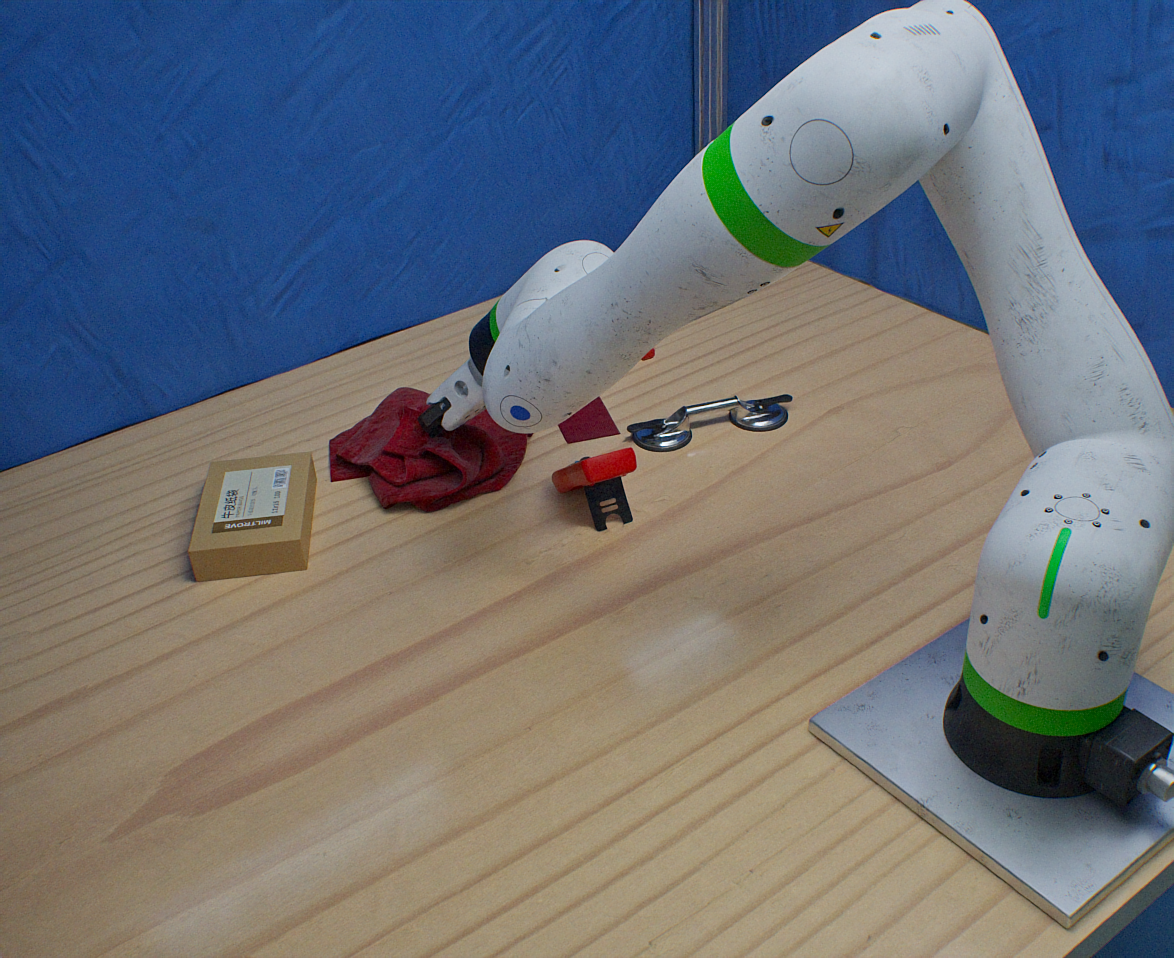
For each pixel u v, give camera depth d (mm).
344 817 1116
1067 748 1049
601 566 1403
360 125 1748
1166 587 1318
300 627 1343
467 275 1960
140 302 1664
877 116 870
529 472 1574
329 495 1555
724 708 1204
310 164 1731
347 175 1772
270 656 1306
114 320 1654
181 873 1074
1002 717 1058
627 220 2121
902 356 1773
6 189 1509
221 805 1136
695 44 2030
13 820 1135
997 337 1113
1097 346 1072
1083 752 1049
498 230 1964
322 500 1547
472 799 1126
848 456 1564
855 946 977
